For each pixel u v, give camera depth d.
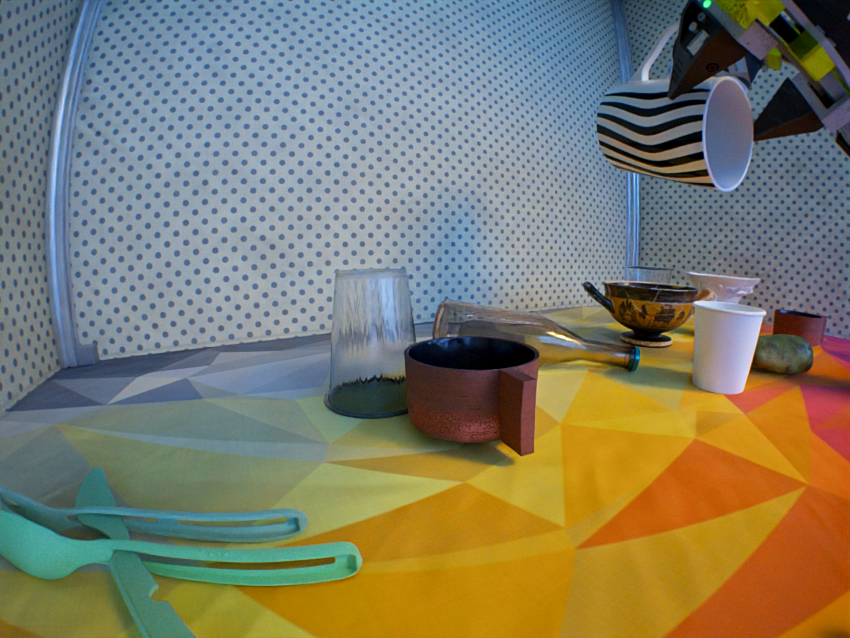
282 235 0.529
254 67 0.442
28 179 0.245
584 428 0.264
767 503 0.150
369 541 0.151
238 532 0.140
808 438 0.206
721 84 0.174
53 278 0.323
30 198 0.257
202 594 0.104
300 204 0.534
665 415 0.277
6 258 0.218
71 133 0.305
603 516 0.165
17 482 0.124
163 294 0.444
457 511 0.175
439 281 0.694
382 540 0.152
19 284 0.248
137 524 0.123
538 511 0.173
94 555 0.091
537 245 0.811
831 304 0.561
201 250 0.465
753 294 0.726
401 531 0.159
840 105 0.123
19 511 0.087
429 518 0.170
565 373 0.395
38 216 0.283
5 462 0.136
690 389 0.331
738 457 0.201
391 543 0.151
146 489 0.161
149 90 0.364
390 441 0.248
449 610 0.114
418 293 0.675
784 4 0.079
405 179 0.620
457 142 0.660
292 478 0.196
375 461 0.222
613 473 0.203
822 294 0.577
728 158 0.212
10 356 0.224
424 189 0.643
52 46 0.211
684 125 0.176
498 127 0.702
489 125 0.690
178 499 0.160
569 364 0.427
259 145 0.479
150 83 0.361
